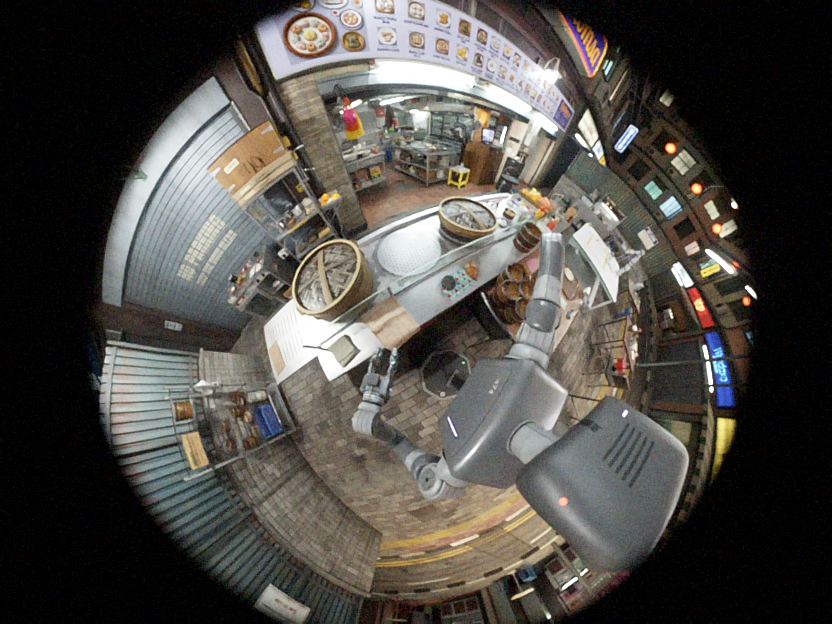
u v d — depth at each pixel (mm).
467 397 333
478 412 241
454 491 166
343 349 708
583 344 1486
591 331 1537
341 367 698
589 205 1506
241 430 540
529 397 185
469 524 706
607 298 1631
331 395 1407
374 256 881
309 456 1109
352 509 826
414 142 1945
